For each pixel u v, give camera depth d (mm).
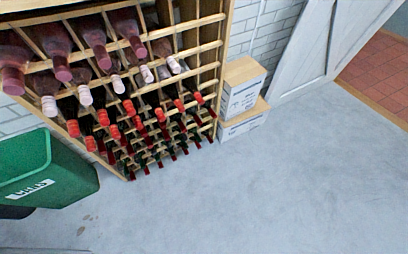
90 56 517
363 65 1932
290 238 1059
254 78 1006
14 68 408
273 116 1552
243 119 1241
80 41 506
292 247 1035
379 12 1212
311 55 1207
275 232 1075
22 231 1082
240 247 1033
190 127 1120
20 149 893
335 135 1449
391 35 2234
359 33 1309
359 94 1699
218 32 700
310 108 1603
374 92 1714
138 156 969
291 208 1148
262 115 1330
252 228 1086
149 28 644
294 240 1054
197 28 642
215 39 738
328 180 1248
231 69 1032
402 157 1349
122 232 1072
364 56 2017
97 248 1030
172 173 1273
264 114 1333
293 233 1073
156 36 568
